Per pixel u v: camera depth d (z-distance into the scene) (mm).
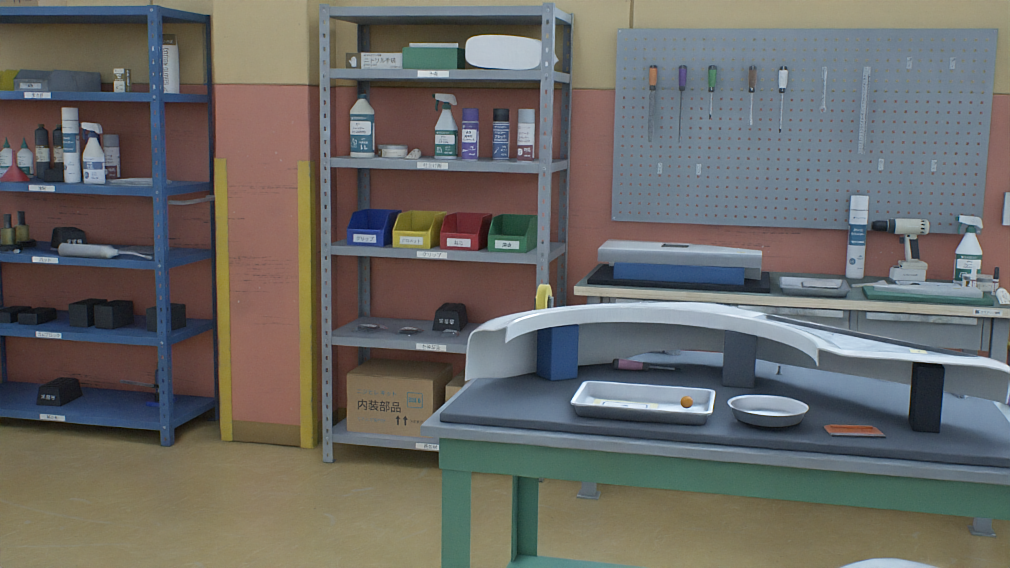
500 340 2451
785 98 4283
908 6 4169
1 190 4657
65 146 4665
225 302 4652
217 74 4516
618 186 4478
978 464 1977
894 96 4193
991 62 4100
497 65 4096
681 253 3949
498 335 2442
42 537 3660
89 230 5089
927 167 4203
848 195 4282
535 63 4063
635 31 4374
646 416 2145
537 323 2390
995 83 4140
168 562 3476
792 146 4303
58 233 4858
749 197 4368
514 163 4128
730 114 4338
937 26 4157
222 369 4701
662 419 2140
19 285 5215
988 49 4096
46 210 5124
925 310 3708
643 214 4471
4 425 4924
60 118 5039
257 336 4646
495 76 4097
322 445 4710
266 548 3600
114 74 4597
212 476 4292
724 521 3907
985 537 3798
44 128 4936
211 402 5003
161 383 4615
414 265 4758
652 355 2746
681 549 3649
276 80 4462
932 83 4156
